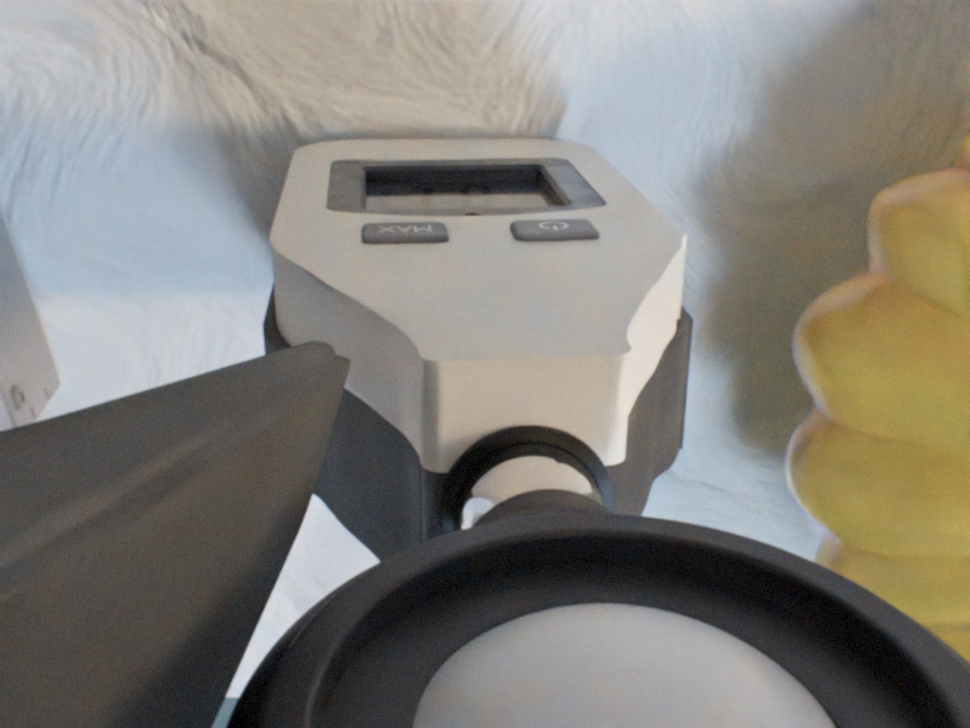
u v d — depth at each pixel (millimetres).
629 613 62
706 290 202
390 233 123
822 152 195
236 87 179
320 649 61
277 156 184
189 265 189
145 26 174
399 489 103
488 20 179
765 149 193
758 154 194
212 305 192
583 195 146
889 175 198
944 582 173
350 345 106
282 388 54
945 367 159
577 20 181
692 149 192
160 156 182
